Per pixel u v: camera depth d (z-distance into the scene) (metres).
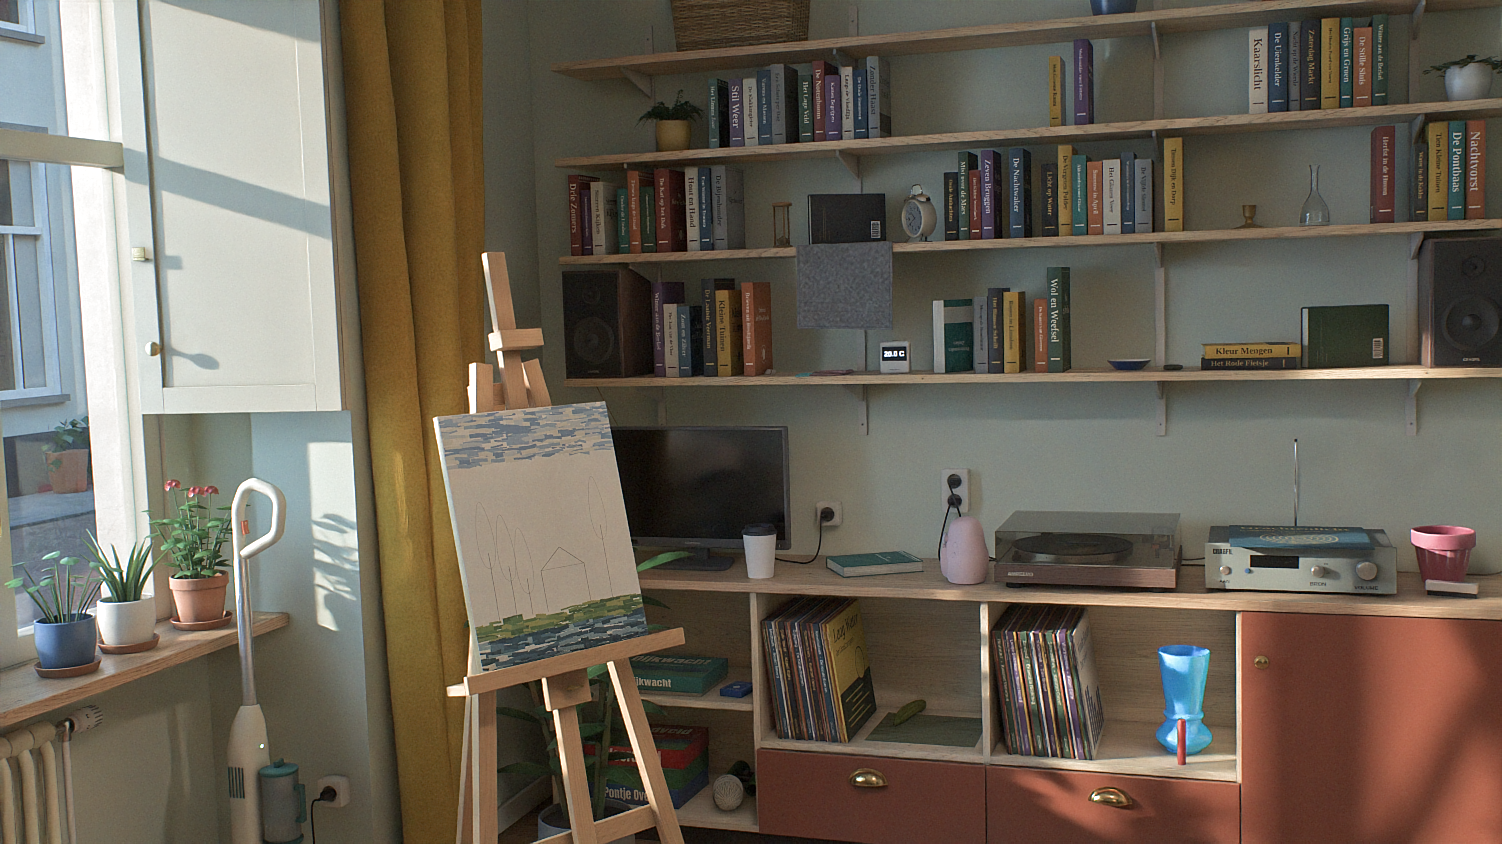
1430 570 3.562
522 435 2.937
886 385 4.137
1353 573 3.454
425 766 3.600
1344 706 3.418
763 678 3.929
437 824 3.616
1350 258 3.728
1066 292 3.834
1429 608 3.338
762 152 3.938
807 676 3.877
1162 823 3.575
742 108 3.969
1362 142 3.694
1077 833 3.643
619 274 4.101
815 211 3.961
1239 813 3.516
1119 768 3.614
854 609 4.091
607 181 4.344
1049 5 3.901
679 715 4.400
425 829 3.619
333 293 3.314
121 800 3.425
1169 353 3.888
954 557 3.734
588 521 3.004
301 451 3.563
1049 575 3.627
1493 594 3.441
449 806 3.612
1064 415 3.989
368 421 3.555
